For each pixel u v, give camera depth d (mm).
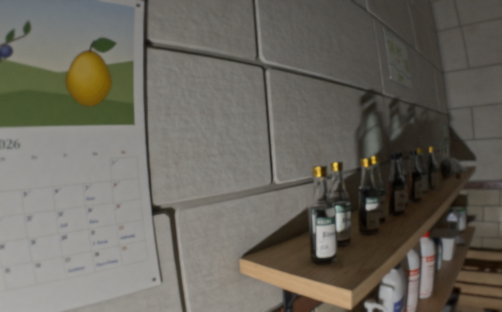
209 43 475
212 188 467
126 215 363
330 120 719
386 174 964
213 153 473
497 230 1664
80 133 327
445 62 1898
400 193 661
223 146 487
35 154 287
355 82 831
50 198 297
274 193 570
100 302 328
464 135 1840
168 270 402
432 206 713
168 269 403
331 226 430
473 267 1670
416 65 1359
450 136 1921
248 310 507
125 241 359
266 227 550
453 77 1865
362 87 870
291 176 605
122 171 364
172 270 407
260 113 551
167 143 416
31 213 279
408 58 1264
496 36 1590
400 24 1234
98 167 341
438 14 1883
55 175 303
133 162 375
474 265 1666
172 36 427
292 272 416
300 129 633
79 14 322
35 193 284
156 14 407
